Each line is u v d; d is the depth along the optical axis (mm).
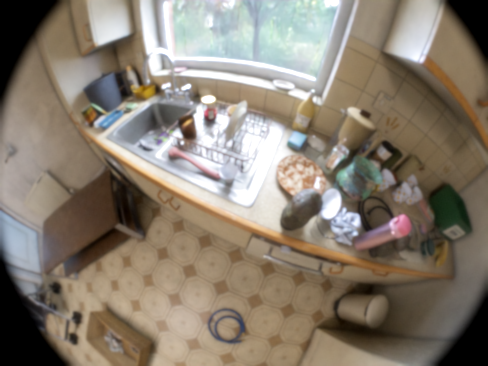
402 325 386
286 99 673
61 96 461
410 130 455
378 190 536
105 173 956
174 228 1216
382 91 423
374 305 575
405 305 490
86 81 543
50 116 493
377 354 215
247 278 1048
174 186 466
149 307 761
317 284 1034
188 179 484
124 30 427
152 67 755
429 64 115
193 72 763
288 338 744
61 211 640
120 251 976
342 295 958
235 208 447
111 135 591
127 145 554
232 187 493
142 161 512
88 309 502
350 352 344
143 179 749
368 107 512
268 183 512
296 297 968
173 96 851
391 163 533
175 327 711
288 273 1092
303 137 635
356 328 730
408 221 237
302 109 603
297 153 614
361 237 378
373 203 503
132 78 747
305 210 308
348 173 443
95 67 553
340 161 482
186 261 1066
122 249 993
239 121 516
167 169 498
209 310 855
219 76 716
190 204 651
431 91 268
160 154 546
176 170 502
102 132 608
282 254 666
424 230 398
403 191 467
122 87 815
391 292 711
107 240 874
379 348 268
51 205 659
